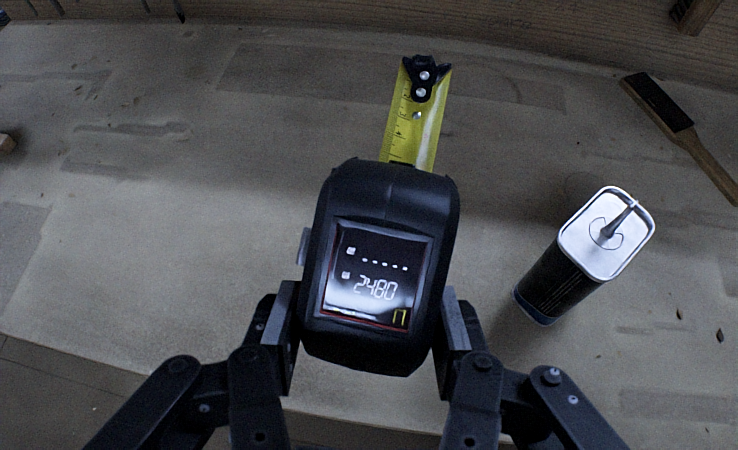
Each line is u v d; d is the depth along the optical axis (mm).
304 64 493
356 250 126
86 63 510
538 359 321
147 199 397
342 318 125
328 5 511
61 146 435
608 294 347
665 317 335
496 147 428
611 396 304
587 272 243
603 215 267
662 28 447
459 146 429
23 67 514
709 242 372
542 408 98
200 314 339
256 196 398
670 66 490
